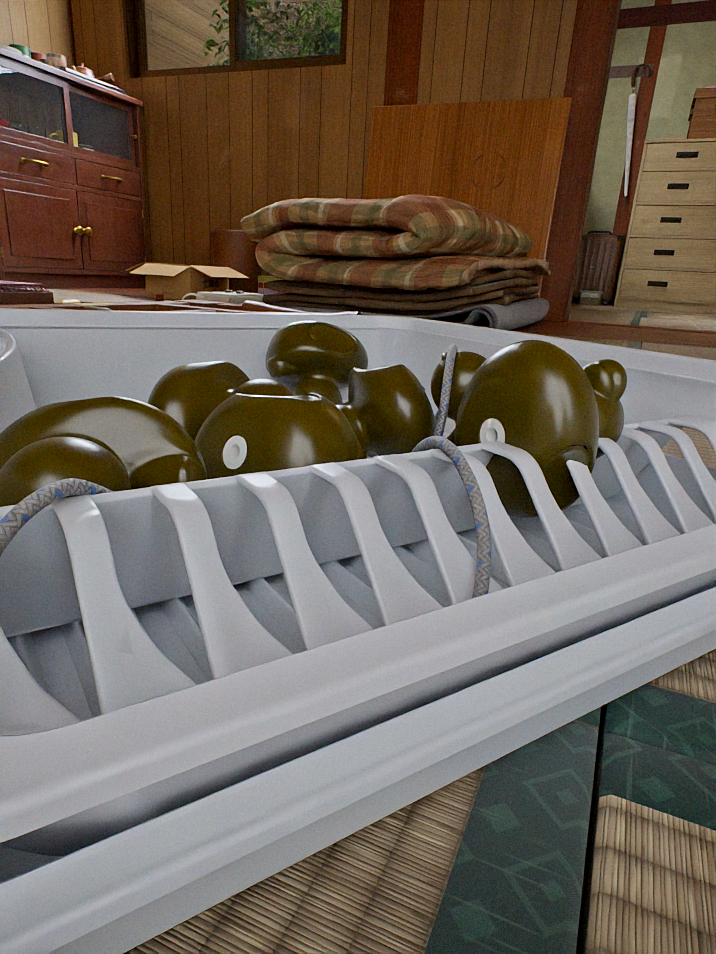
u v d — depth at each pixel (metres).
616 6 2.071
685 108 4.340
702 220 4.109
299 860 0.154
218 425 0.303
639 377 0.401
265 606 0.268
